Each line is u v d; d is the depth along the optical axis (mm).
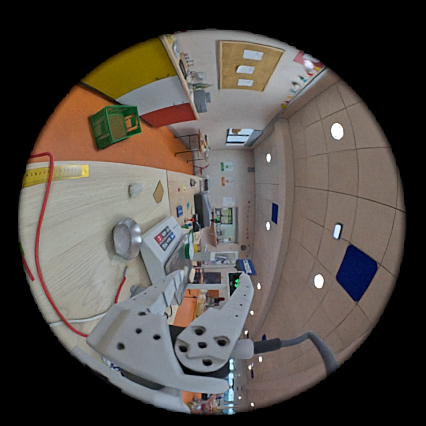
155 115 1366
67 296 99
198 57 553
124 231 321
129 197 350
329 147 1129
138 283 358
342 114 596
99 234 225
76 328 82
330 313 1025
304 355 1083
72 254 140
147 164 1873
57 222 109
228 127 2883
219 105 1767
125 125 1104
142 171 416
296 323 1863
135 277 349
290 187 2454
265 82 943
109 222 263
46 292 52
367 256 637
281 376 1268
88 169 177
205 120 2422
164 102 1086
